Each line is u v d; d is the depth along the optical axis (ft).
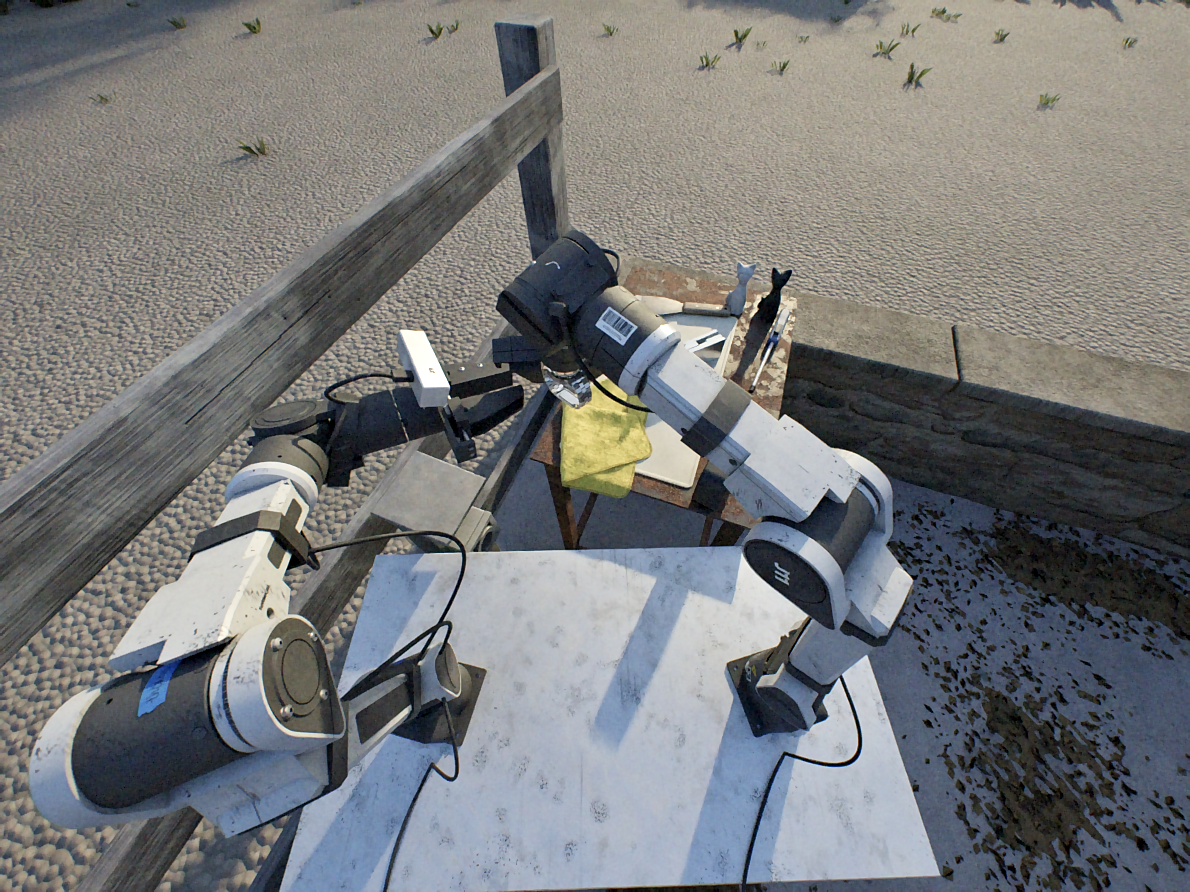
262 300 1.469
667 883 1.534
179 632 0.692
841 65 13.082
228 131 10.459
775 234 7.835
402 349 1.367
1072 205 8.385
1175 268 7.219
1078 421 3.519
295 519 1.028
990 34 14.871
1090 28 15.252
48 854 3.177
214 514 4.721
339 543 1.063
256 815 0.754
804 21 15.863
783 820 1.629
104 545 1.239
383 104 11.411
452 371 1.575
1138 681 3.769
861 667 1.921
